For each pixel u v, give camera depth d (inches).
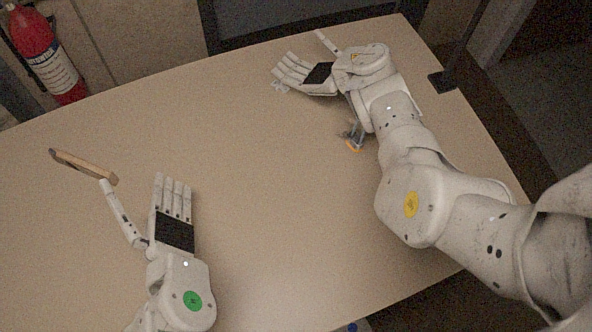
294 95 33.80
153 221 21.35
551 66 79.44
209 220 28.31
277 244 27.66
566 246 7.83
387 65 24.76
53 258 26.23
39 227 27.29
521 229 9.68
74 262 26.22
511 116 71.37
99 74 51.07
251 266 26.85
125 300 25.23
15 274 25.35
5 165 29.72
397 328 52.74
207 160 30.59
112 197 20.77
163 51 52.90
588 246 7.16
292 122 32.48
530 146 68.22
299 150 31.26
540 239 8.96
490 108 71.97
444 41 79.20
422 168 14.82
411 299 54.76
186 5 47.32
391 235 28.21
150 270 19.08
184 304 16.92
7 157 30.11
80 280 25.63
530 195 63.27
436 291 55.33
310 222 28.51
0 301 24.22
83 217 27.92
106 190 20.74
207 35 53.19
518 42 72.08
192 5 47.74
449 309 54.02
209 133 31.75
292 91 34.00
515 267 9.66
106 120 32.13
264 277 26.53
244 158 30.78
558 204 7.57
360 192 29.74
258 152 31.06
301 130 32.14
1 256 25.90
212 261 26.90
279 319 25.21
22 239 26.72
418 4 64.98
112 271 26.13
